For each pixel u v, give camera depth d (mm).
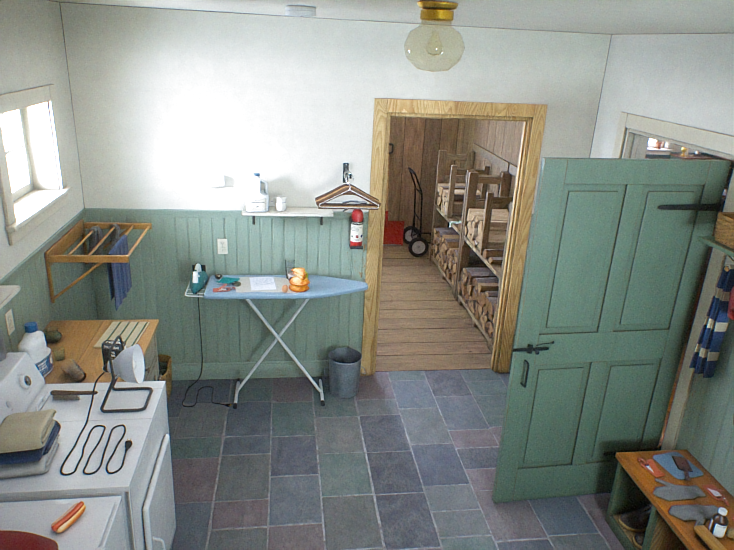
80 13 3712
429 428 4230
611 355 3327
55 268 3591
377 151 4224
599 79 4272
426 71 4098
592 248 3072
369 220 4393
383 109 4129
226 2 2604
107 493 2243
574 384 3356
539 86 4233
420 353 5248
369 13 2909
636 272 3171
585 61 4214
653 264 3173
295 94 4039
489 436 4178
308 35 3922
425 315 5988
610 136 4183
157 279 4359
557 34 4125
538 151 4377
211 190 4189
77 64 3807
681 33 3462
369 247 4466
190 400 4408
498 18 2766
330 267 4500
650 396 3496
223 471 3710
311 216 4160
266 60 3941
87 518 2091
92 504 2153
